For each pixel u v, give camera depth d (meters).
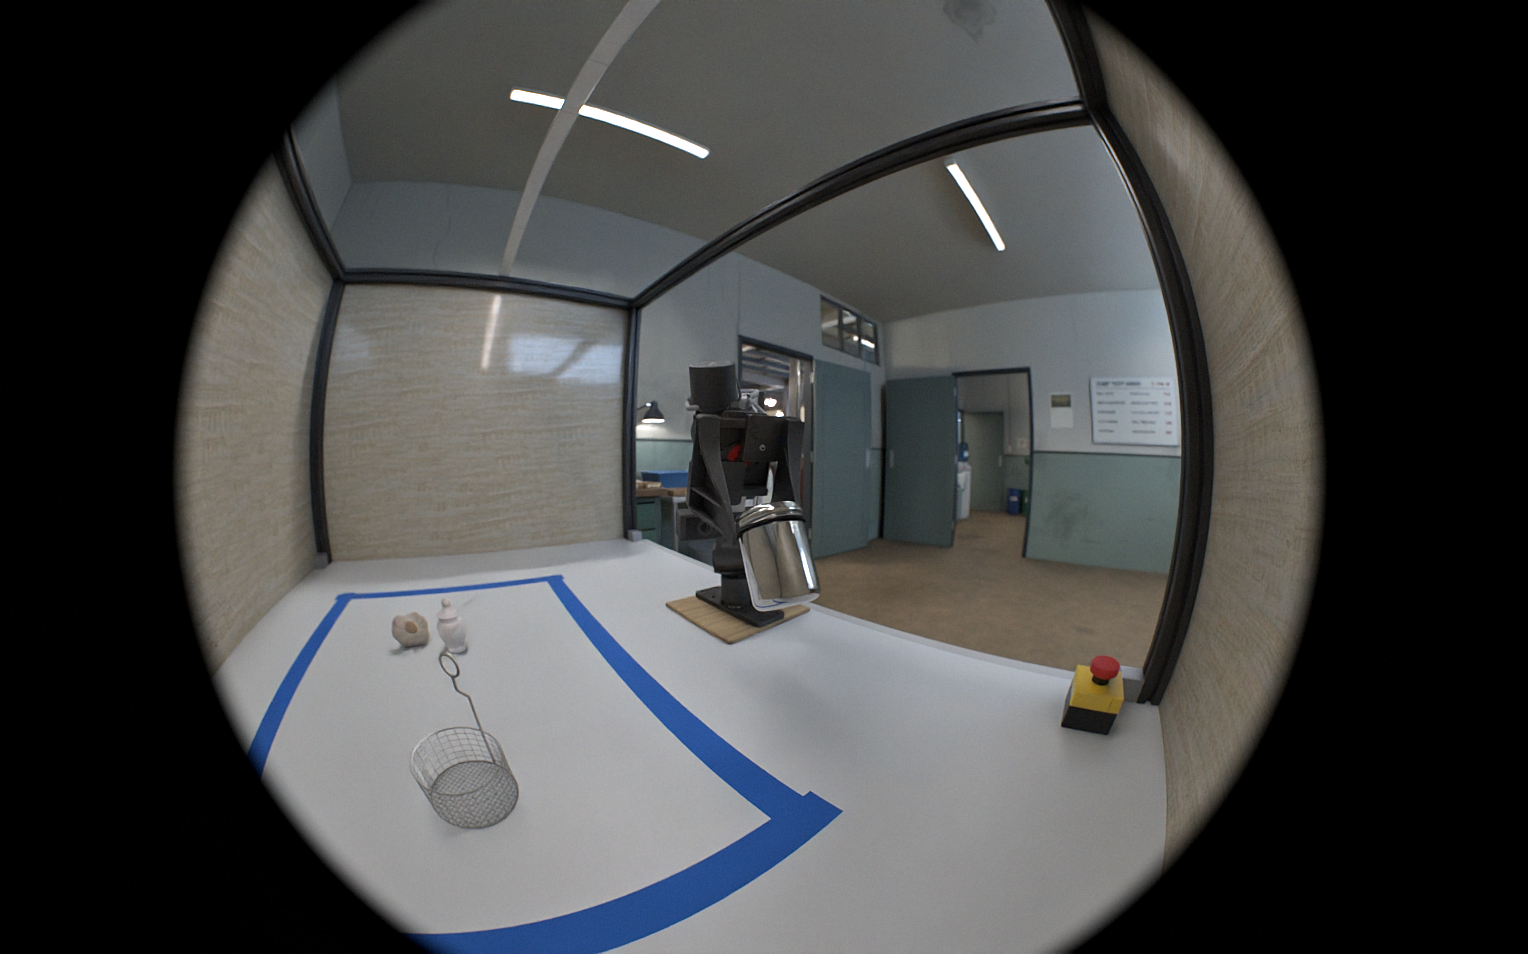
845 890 0.143
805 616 0.675
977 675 0.414
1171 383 1.923
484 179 1.494
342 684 0.231
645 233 2.412
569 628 0.573
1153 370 2.081
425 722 0.251
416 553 0.809
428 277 0.738
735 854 0.185
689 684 0.444
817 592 0.297
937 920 0.095
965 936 0.072
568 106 0.353
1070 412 2.883
